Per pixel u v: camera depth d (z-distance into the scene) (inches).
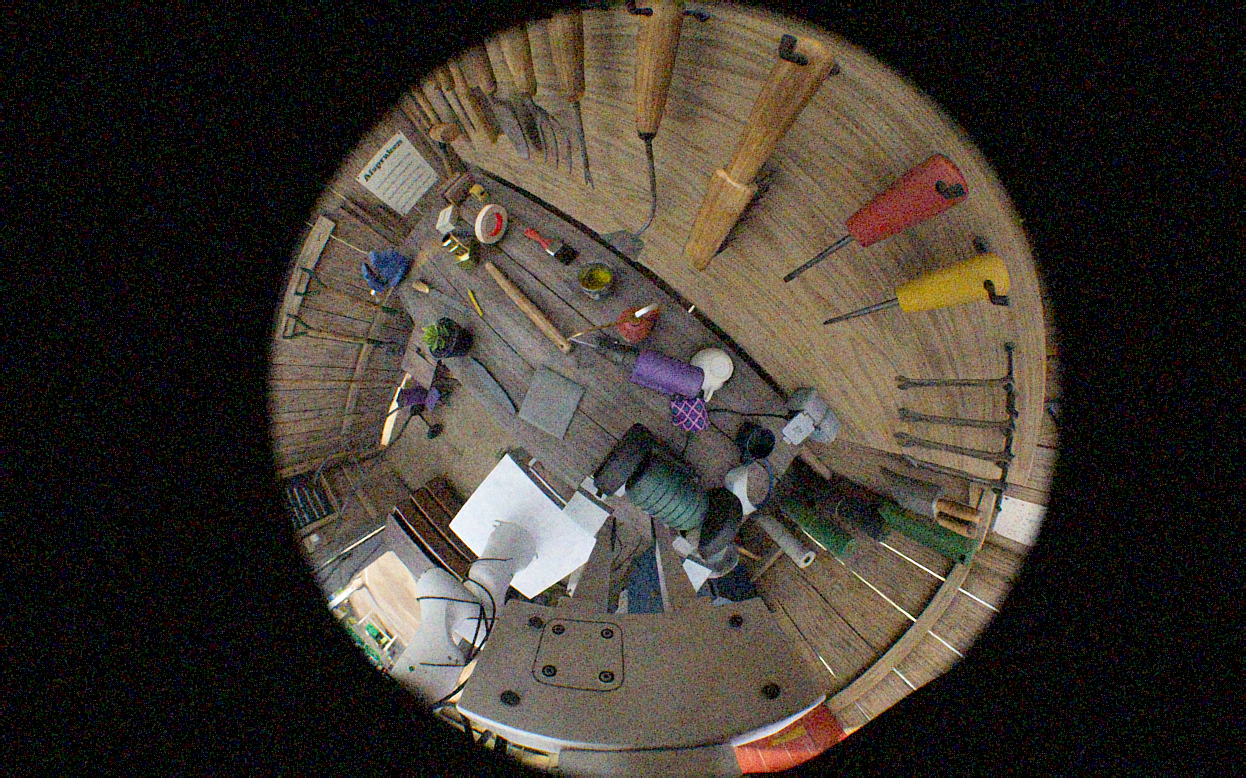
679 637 2.30
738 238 10.65
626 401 24.45
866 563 24.10
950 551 9.56
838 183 4.57
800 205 6.52
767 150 3.78
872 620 15.39
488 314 22.09
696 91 3.91
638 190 11.48
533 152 11.42
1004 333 2.29
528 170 14.49
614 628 2.41
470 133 9.86
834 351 12.45
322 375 15.82
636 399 24.57
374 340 28.23
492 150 12.56
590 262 20.79
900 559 19.14
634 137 7.43
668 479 17.99
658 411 24.89
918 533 14.67
